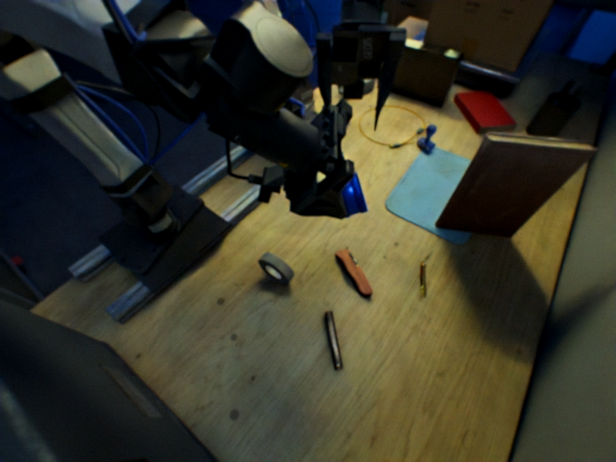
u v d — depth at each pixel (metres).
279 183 0.377
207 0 3.599
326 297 0.564
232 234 0.650
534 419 0.443
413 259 0.610
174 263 0.568
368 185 0.731
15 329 0.294
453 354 0.504
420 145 0.800
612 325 0.399
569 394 0.403
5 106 2.197
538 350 0.535
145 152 0.519
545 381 0.468
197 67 0.268
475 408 0.458
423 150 0.798
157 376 0.488
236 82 0.242
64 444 0.203
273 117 0.290
